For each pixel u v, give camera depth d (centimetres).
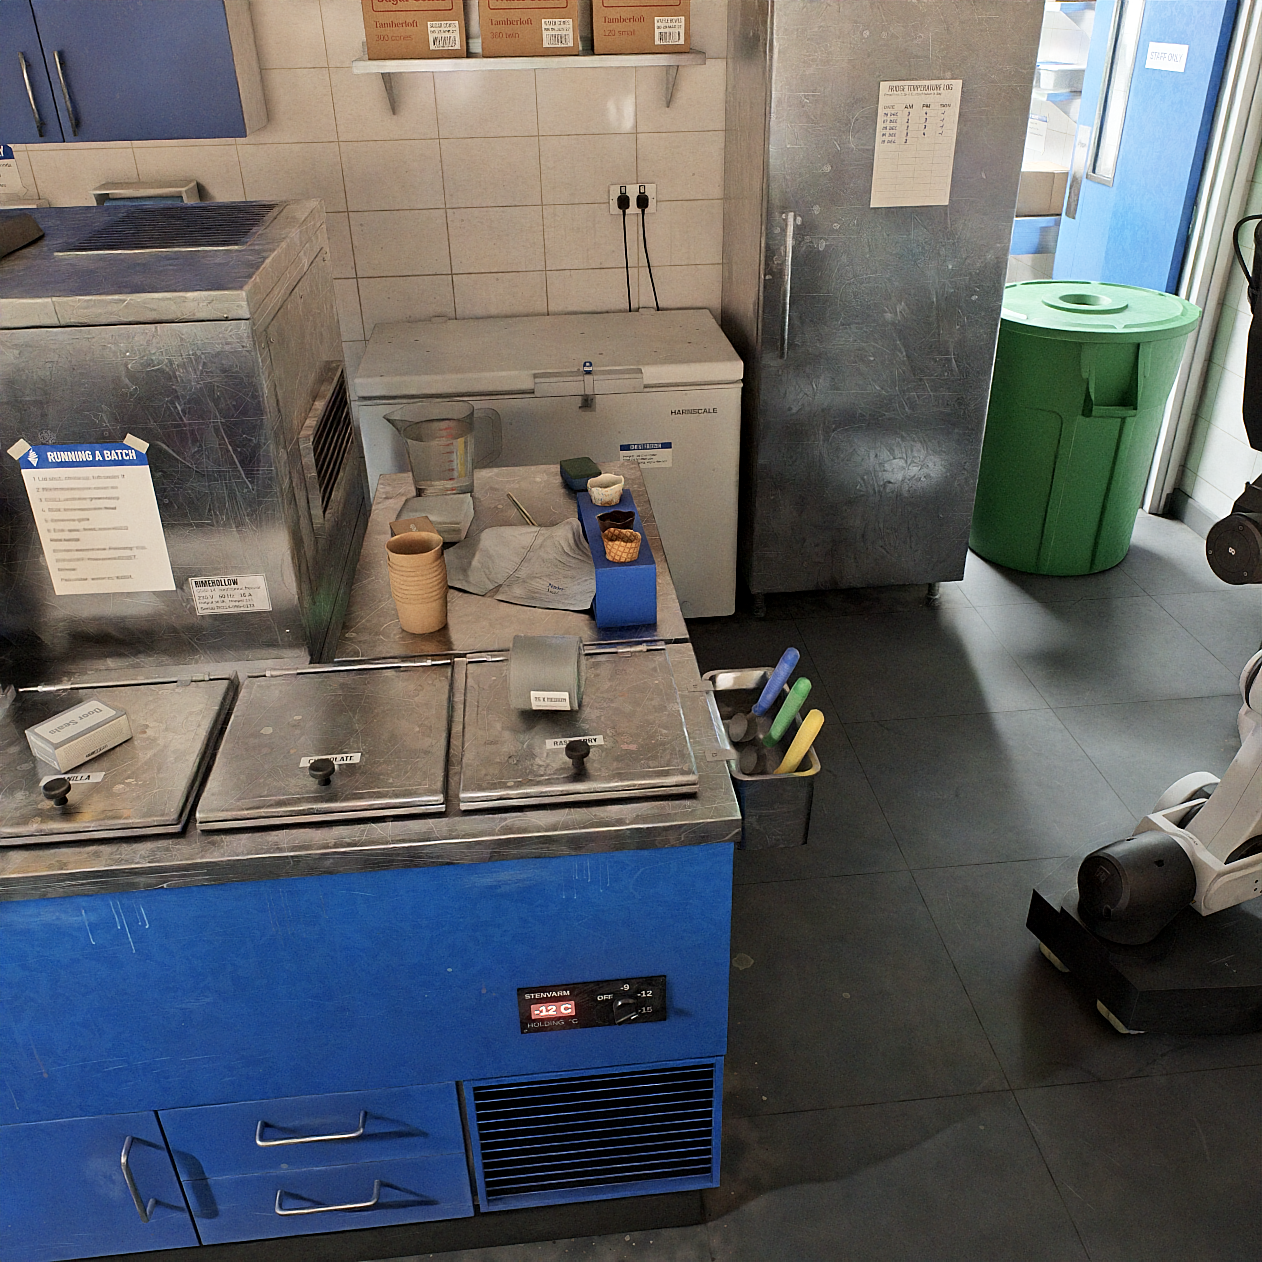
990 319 315.0
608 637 178.0
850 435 327.7
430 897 141.2
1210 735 304.7
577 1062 158.7
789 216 289.9
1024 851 265.4
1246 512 184.9
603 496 195.6
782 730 158.1
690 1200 182.1
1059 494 370.2
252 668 166.6
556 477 236.5
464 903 142.2
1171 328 342.8
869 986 230.4
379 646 176.7
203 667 173.2
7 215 177.8
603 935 147.4
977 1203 189.2
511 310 369.2
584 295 369.2
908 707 318.8
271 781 141.8
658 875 143.3
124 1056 149.1
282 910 139.7
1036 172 475.8
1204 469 409.9
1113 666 336.0
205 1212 166.2
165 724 153.3
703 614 355.1
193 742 149.5
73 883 133.4
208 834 137.8
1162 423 417.2
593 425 321.0
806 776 147.0
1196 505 414.6
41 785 141.8
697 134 348.8
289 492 167.7
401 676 163.1
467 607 187.4
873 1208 188.7
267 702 157.6
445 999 150.1
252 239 176.1
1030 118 528.4
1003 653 343.5
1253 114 362.0
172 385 153.1
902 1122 202.8
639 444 325.1
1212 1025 212.0
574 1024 154.3
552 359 320.5
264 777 142.6
